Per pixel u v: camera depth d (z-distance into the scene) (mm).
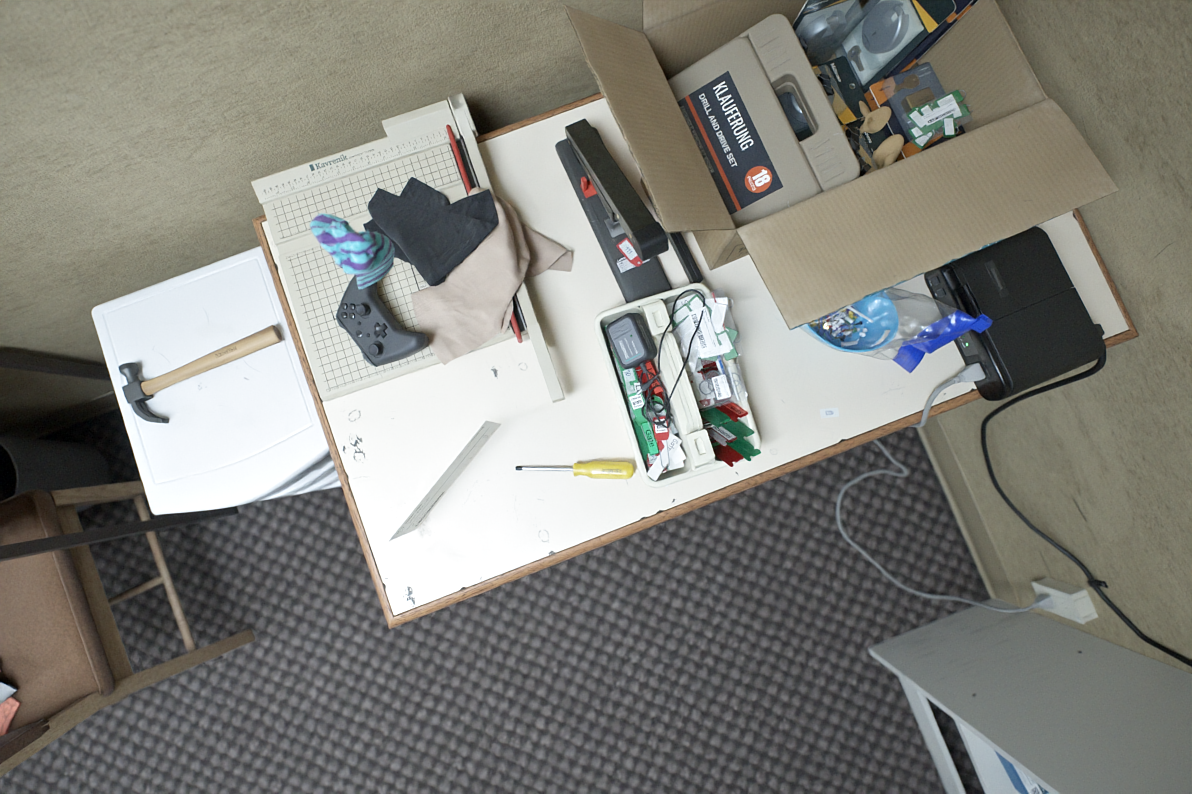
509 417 895
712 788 1538
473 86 908
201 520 1474
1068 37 858
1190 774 870
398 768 1546
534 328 837
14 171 740
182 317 995
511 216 876
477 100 945
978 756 1203
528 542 877
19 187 768
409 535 878
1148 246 858
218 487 966
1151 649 1130
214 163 860
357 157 869
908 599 1583
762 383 899
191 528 1609
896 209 735
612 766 1544
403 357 821
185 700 1565
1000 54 797
